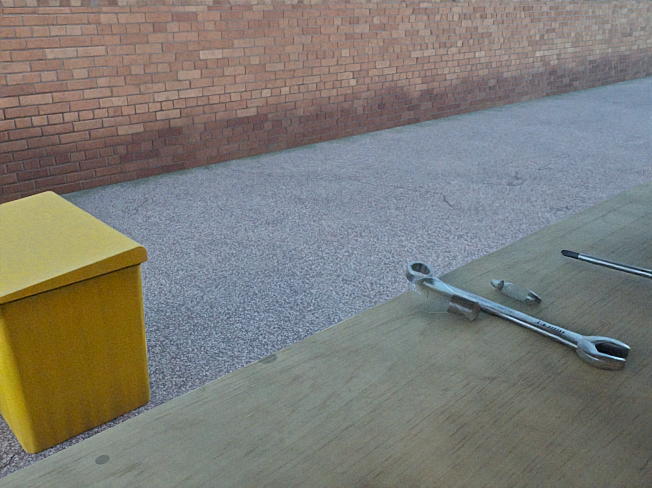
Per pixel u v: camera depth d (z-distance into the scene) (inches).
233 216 161.26
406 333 15.50
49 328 72.83
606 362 13.85
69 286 72.89
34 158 172.26
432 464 11.13
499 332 15.53
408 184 188.37
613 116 295.02
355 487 10.62
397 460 11.24
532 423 12.20
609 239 21.47
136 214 163.10
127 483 10.73
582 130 264.12
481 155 222.80
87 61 174.48
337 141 245.79
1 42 158.54
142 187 186.60
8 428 81.71
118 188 185.71
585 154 223.54
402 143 241.87
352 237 146.67
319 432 11.97
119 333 79.66
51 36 166.41
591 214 23.96
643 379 13.59
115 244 77.61
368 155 223.55
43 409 75.65
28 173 172.13
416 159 217.67
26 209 91.75
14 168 169.25
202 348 100.25
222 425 12.18
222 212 164.33
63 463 11.20
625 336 15.32
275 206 168.90
